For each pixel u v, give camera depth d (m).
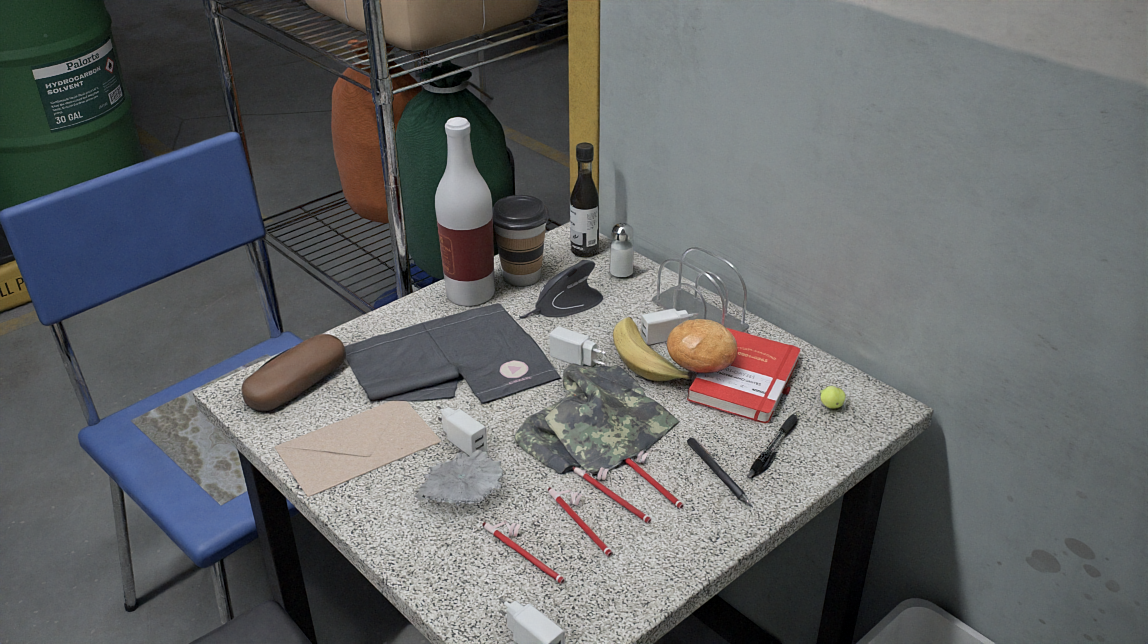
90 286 1.751
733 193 1.563
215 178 1.852
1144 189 1.118
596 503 1.280
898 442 1.382
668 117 1.602
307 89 4.241
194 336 2.861
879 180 1.363
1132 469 1.256
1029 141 1.192
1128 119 1.103
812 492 1.293
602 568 1.196
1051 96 1.153
